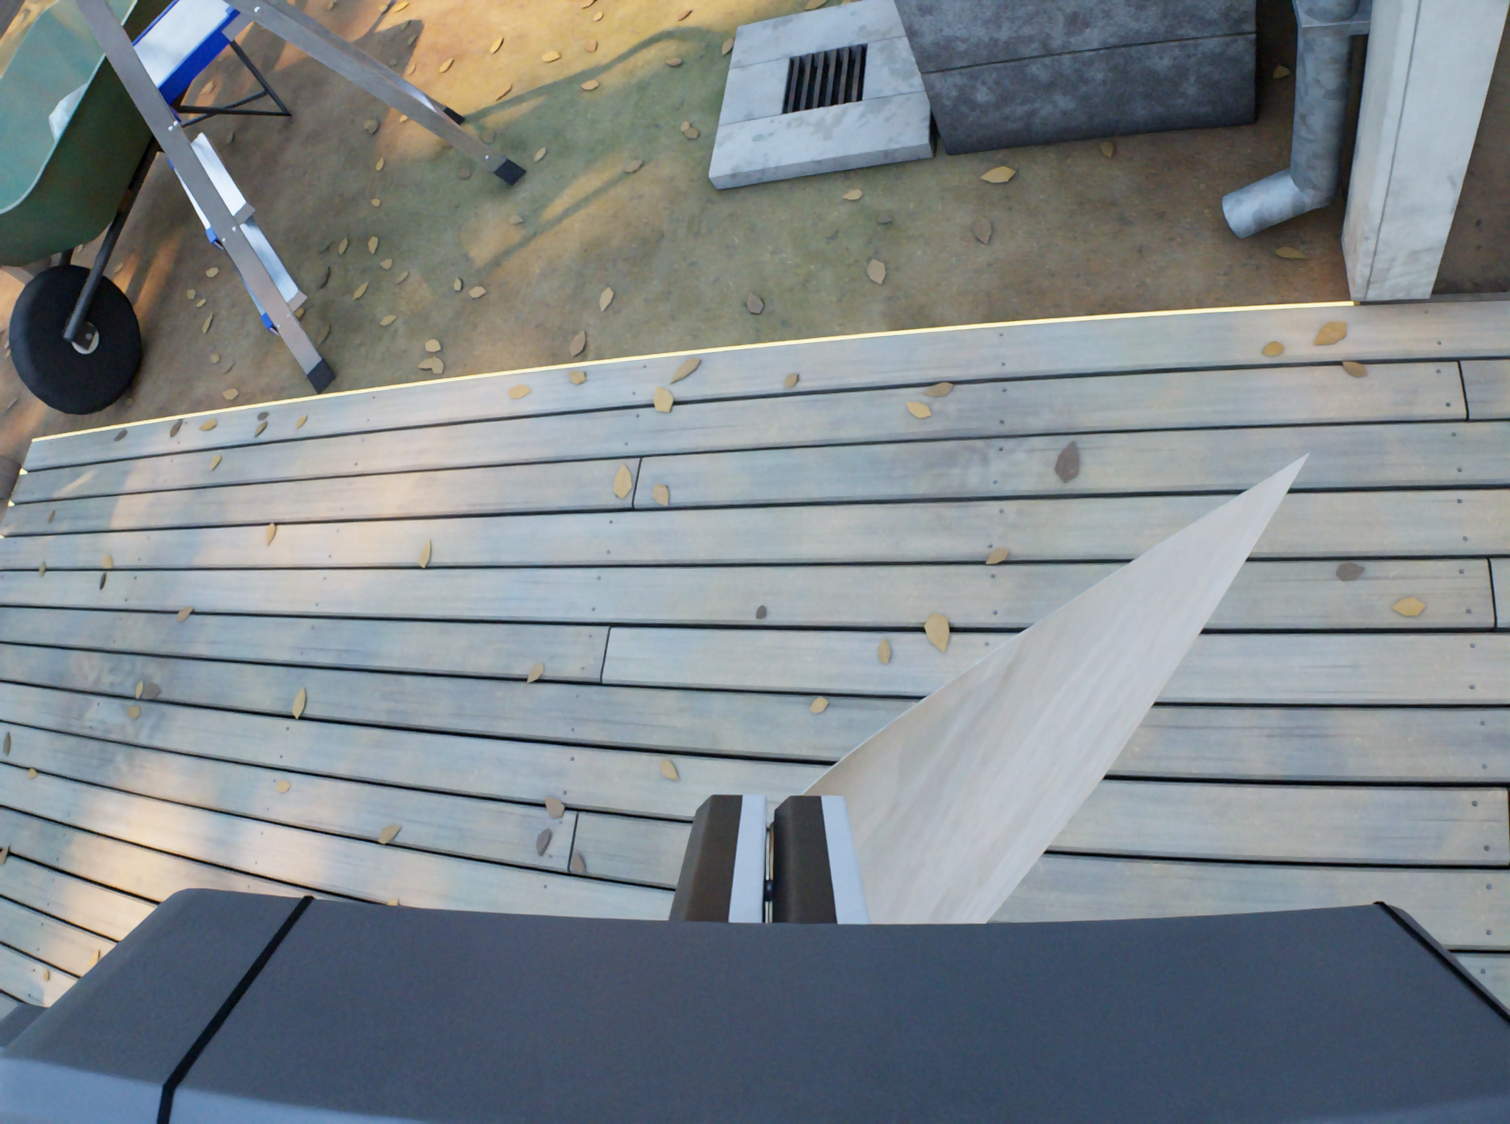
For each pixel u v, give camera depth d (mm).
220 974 60
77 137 1935
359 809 1625
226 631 1907
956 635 1355
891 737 160
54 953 1795
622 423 1708
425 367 1946
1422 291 1225
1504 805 1015
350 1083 51
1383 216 1115
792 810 125
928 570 1405
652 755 1463
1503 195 1052
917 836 217
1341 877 1063
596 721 1516
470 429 1841
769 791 1375
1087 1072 52
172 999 57
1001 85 1488
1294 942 63
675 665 1500
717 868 105
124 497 2219
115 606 2090
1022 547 1364
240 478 2061
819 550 1480
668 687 1508
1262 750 1151
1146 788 1190
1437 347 1229
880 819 183
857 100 1737
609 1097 51
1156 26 1324
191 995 57
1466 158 995
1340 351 1283
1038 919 1182
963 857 277
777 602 1475
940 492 1441
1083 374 1432
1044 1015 57
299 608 1848
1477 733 1055
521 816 1505
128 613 2058
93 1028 53
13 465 2473
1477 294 1241
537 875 1458
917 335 1550
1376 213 1113
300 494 1962
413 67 2408
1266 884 1095
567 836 1463
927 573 1404
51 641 2146
